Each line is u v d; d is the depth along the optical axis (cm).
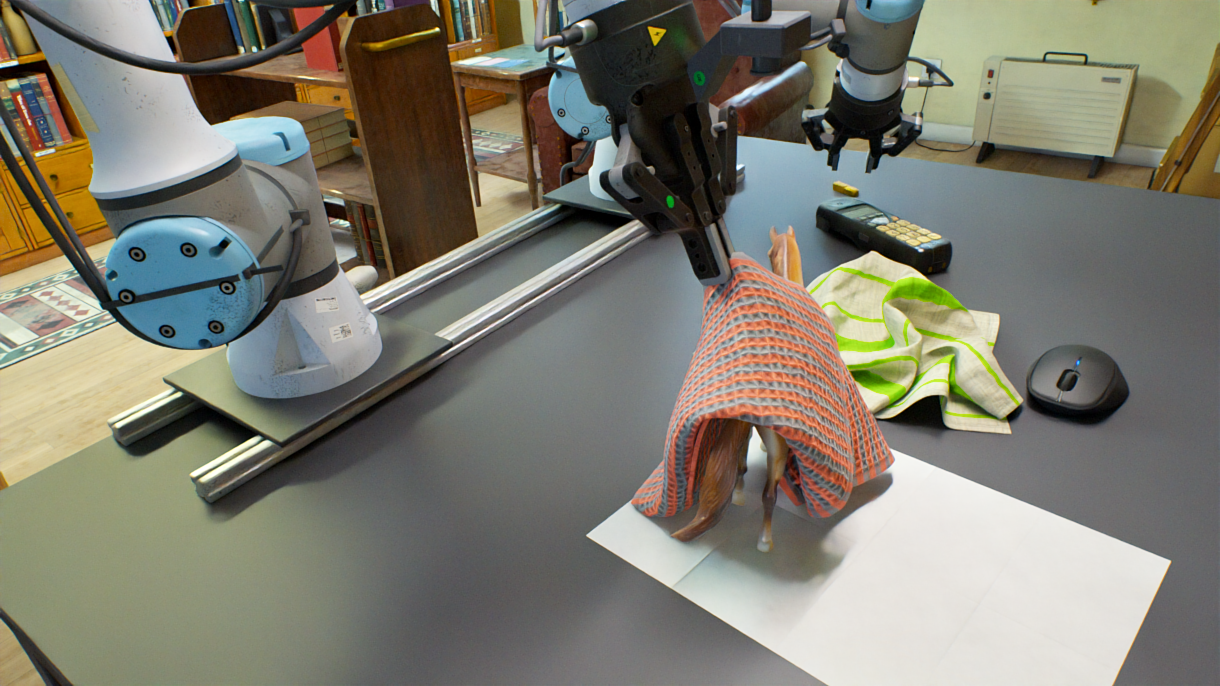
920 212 100.6
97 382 255.5
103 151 48.9
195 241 49.6
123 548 57.6
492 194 382.3
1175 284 80.7
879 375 67.9
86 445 226.0
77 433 231.5
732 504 57.4
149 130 48.6
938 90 398.1
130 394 248.0
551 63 85.1
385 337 76.3
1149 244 88.7
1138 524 53.2
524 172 347.0
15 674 159.7
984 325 74.6
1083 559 50.9
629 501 58.4
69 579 55.3
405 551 55.5
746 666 45.9
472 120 501.2
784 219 101.6
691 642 47.5
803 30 42.5
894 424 64.1
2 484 134.5
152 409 69.4
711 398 47.2
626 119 46.0
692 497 54.1
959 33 381.3
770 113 264.2
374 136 217.5
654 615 49.4
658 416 67.1
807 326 51.6
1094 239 90.7
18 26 321.3
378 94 215.3
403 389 73.3
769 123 271.2
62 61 46.3
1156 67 341.5
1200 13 325.1
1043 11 357.1
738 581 51.2
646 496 57.5
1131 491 55.9
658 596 50.7
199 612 52.0
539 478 61.3
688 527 49.1
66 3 44.7
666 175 48.1
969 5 373.6
